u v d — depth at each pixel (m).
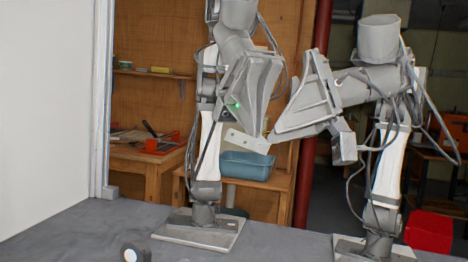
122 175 2.635
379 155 0.745
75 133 1.028
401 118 0.784
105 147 1.125
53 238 0.853
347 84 0.504
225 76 0.545
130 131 2.455
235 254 0.853
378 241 0.841
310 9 2.202
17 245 0.807
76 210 1.022
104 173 1.138
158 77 2.475
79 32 0.993
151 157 1.893
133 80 2.518
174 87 2.459
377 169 0.819
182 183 2.008
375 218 0.813
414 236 1.719
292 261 0.844
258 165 1.875
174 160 2.184
